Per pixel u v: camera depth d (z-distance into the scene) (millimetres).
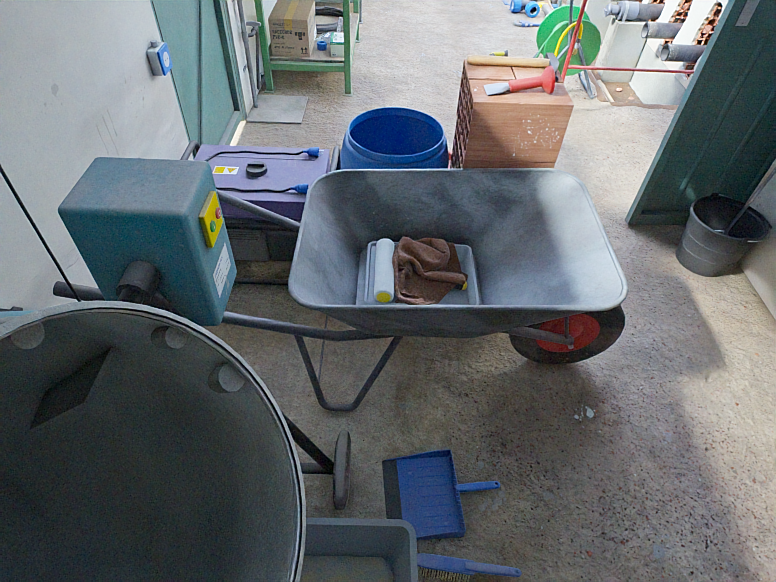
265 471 690
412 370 1850
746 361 1922
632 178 2749
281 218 1727
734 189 2351
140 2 1711
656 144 3003
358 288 1623
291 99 3231
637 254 2323
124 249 909
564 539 1463
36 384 904
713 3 3264
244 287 2110
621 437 1690
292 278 1344
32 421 923
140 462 968
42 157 1253
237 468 779
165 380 834
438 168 1776
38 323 474
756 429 1725
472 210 1711
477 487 1503
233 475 798
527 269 1548
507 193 1684
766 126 2123
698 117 2091
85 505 958
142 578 924
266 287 2114
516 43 4008
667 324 2038
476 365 1873
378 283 1499
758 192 2040
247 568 709
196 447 891
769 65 1939
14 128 1155
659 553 1444
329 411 1725
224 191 1850
